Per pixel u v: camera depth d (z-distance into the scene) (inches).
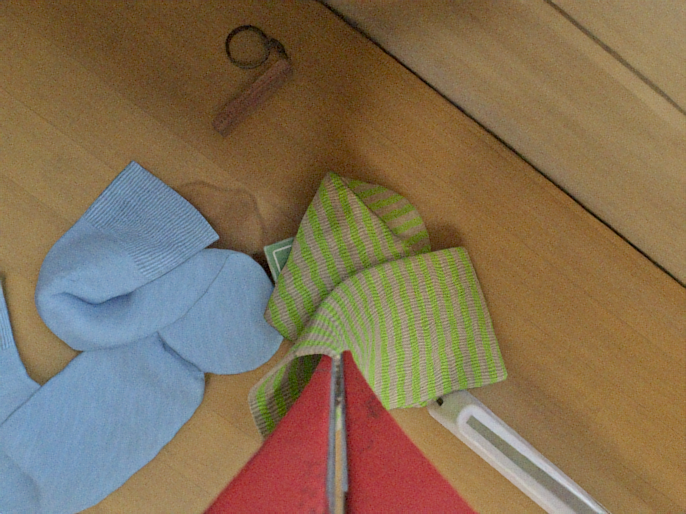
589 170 9.42
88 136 9.12
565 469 9.91
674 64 6.17
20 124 8.97
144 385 8.69
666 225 9.36
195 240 8.87
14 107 8.98
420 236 9.63
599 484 9.99
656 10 5.68
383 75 10.03
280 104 9.68
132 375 8.65
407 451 3.53
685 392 10.42
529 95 8.60
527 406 9.90
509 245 10.12
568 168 9.84
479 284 9.96
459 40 8.51
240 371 9.11
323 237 8.25
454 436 9.64
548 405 9.96
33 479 7.61
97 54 9.26
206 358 8.94
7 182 8.86
